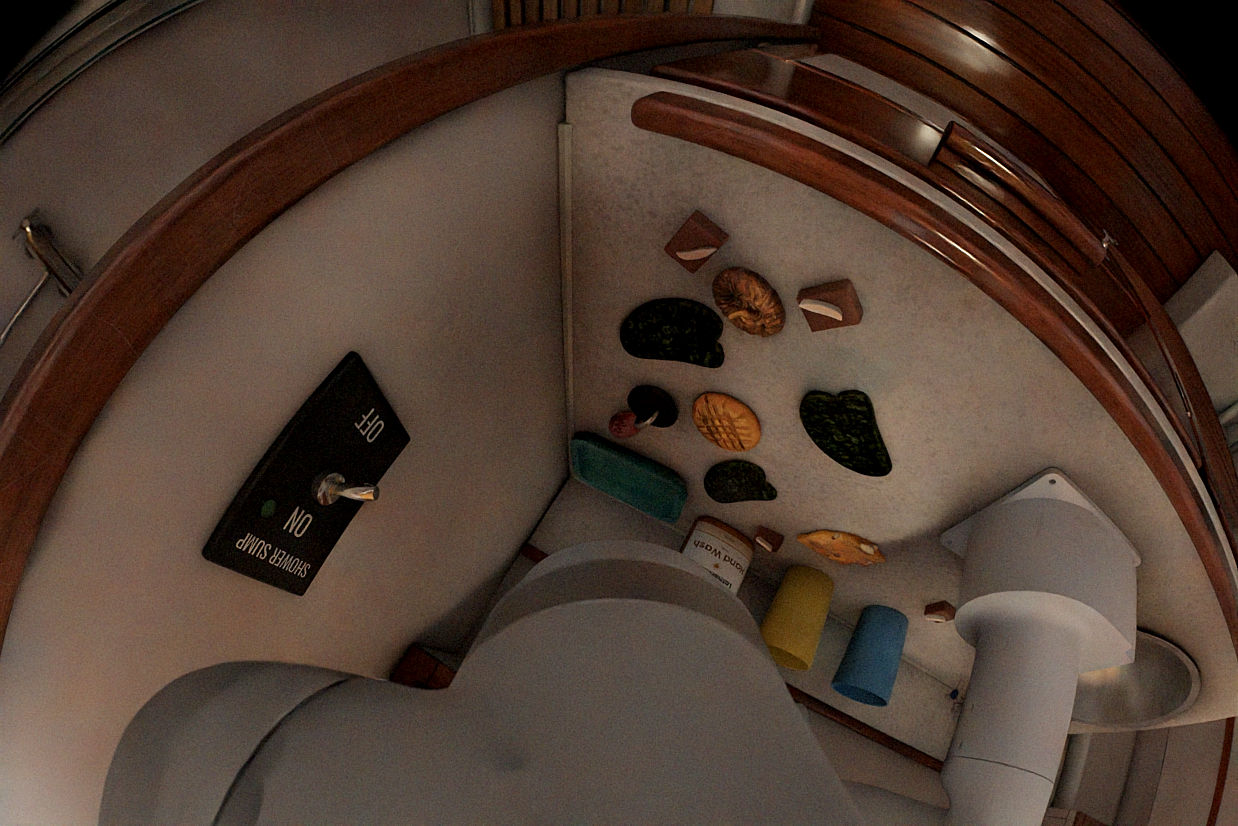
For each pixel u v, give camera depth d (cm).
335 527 19.2
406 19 39.3
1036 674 16.3
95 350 5.0
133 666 10.2
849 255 16.4
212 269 7.2
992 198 13.4
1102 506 15.9
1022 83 19.5
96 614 8.2
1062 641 16.1
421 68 7.8
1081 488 16.5
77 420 5.3
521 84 12.6
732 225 18.4
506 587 54.4
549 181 19.4
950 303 15.0
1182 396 11.9
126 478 8.3
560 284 28.1
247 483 13.2
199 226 6.0
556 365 35.6
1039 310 10.1
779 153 11.7
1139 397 9.3
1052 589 16.4
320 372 14.4
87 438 6.4
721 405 30.3
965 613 23.3
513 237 20.3
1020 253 11.2
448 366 22.3
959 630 25.3
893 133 14.6
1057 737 14.2
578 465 50.3
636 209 20.2
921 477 25.8
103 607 8.5
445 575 36.8
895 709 49.6
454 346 21.7
